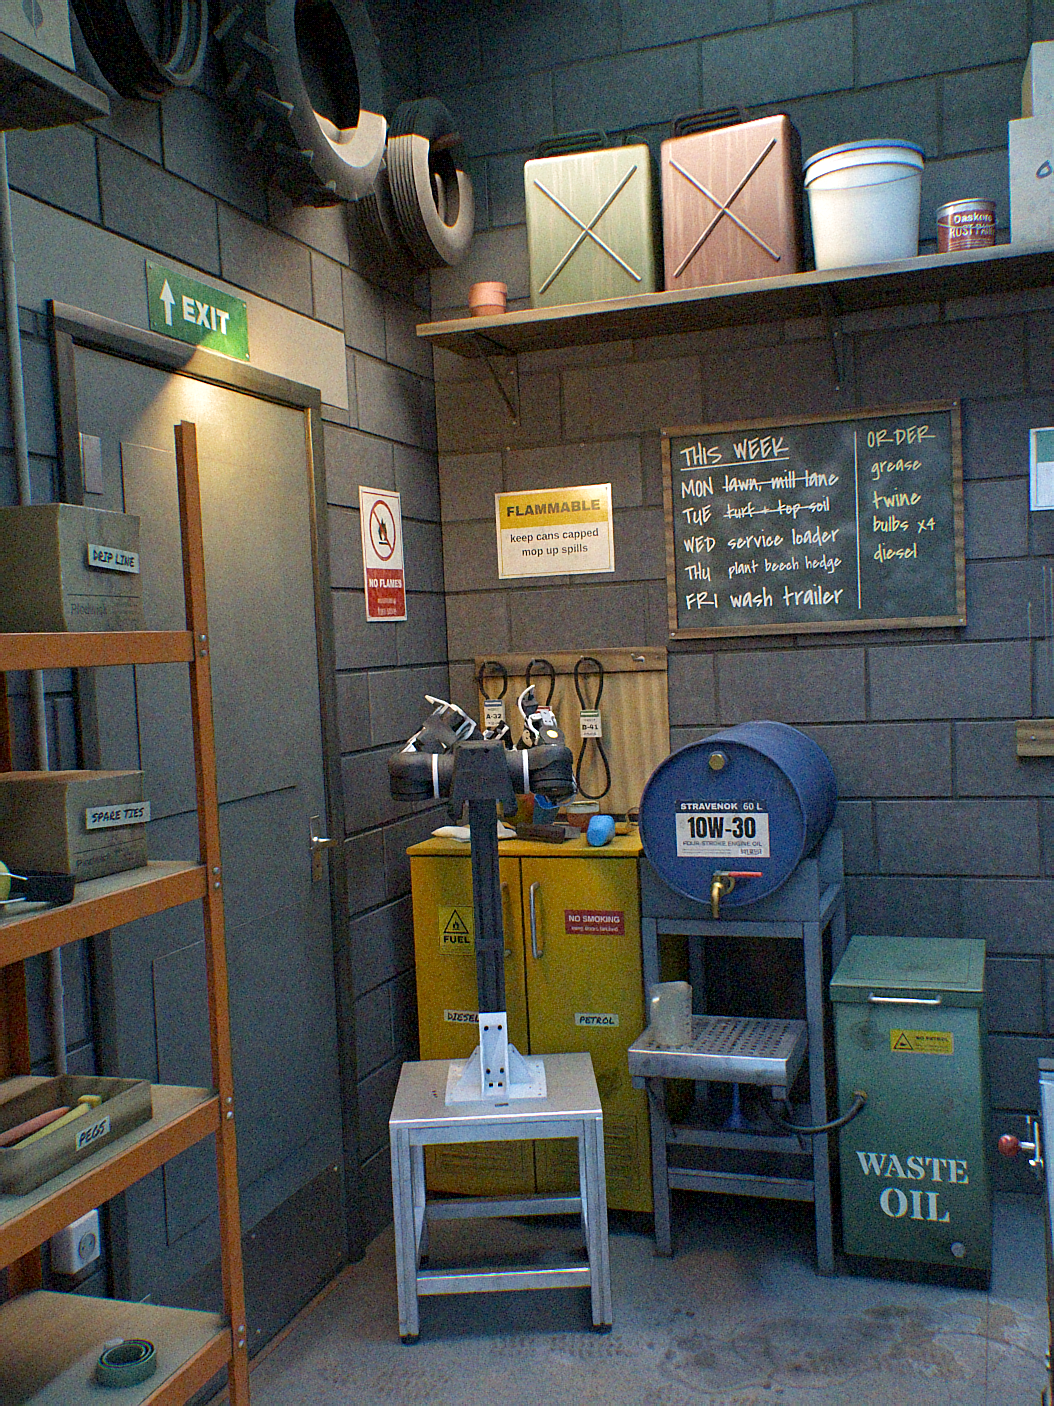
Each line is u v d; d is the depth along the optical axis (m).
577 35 3.692
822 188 3.235
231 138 2.901
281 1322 2.955
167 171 2.683
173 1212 2.587
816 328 3.528
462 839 3.546
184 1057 2.633
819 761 3.452
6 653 1.599
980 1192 2.954
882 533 3.495
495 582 3.864
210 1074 2.715
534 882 3.359
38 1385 1.879
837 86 3.477
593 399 3.737
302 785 3.103
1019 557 3.403
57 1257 2.257
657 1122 3.203
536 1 3.724
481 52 3.790
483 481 3.858
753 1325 2.888
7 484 2.218
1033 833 3.427
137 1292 2.483
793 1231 3.323
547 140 3.504
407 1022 3.599
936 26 3.391
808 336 3.537
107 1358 1.903
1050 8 3.305
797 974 3.646
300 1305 3.033
